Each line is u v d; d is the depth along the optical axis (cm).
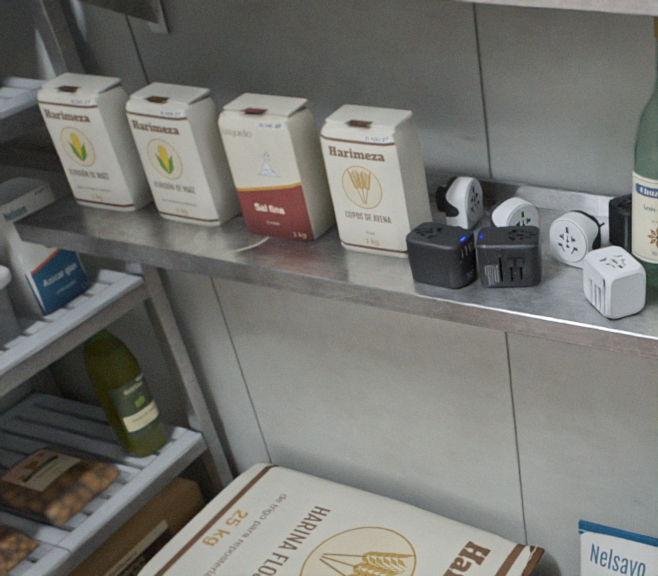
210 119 115.0
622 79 109.8
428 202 113.3
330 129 104.8
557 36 109.5
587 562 148.9
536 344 139.8
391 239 110.8
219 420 181.0
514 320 101.9
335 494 168.5
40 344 137.1
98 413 180.3
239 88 130.8
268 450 181.3
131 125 114.9
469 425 156.2
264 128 107.8
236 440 183.0
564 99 114.0
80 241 120.2
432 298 104.3
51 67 141.0
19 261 137.2
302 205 113.4
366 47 119.6
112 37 133.4
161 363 176.5
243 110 108.4
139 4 124.8
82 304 146.1
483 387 149.5
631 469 148.6
